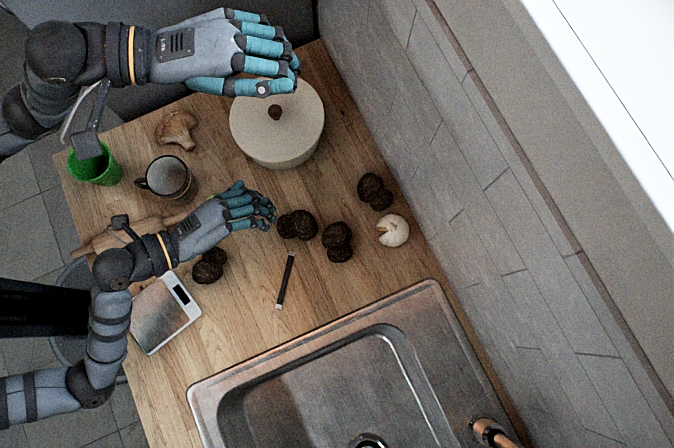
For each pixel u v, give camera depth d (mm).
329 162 1087
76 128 2160
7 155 807
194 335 1025
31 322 1374
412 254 1028
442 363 973
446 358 974
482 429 877
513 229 607
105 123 2155
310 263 1040
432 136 737
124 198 1106
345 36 954
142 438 1847
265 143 1013
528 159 521
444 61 590
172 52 537
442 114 665
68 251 2036
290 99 1031
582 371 593
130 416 1869
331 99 1121
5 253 2055
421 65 662
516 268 649
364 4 773
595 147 377
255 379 996
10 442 1882
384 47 770
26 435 1883
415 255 1027
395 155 978
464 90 573
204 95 1148
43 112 691
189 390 997
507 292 717
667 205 341
